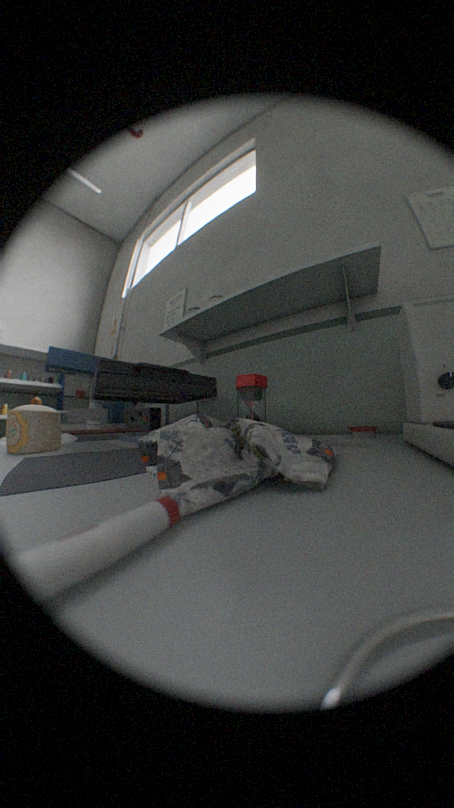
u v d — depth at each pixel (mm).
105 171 1146
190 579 52
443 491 101
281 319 677
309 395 608
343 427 549
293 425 628
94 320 1976
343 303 568
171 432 186
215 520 94
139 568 53
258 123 920
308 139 671
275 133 805
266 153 818
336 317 578
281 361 666
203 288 925
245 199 848
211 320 670
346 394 551
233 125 1009
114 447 354
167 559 60
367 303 531
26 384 1137
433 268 432
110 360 328
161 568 55
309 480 132
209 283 904
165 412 739
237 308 604
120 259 1976
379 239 511
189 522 91
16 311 1175
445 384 199
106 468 182
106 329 1800
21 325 1237
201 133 1043
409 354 252
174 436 186
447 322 209
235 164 1091
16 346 1049
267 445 134
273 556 66
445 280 417
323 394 586
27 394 1323
